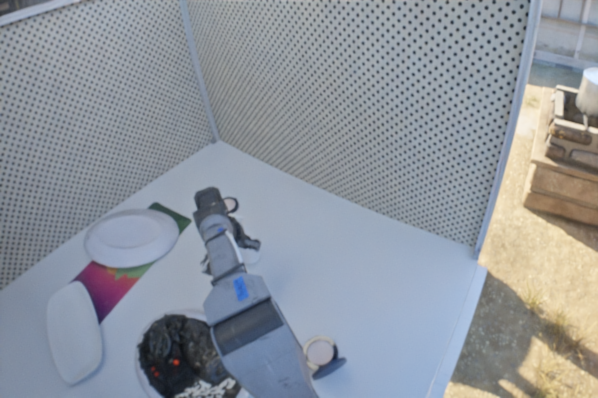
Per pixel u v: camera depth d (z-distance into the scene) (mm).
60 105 627
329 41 741
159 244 712
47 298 482
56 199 627
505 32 558
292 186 1020
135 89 853
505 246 1594
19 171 521
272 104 944
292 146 989
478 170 712
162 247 713
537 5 499
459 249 825
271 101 940
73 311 477
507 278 1414
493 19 557
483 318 1228
